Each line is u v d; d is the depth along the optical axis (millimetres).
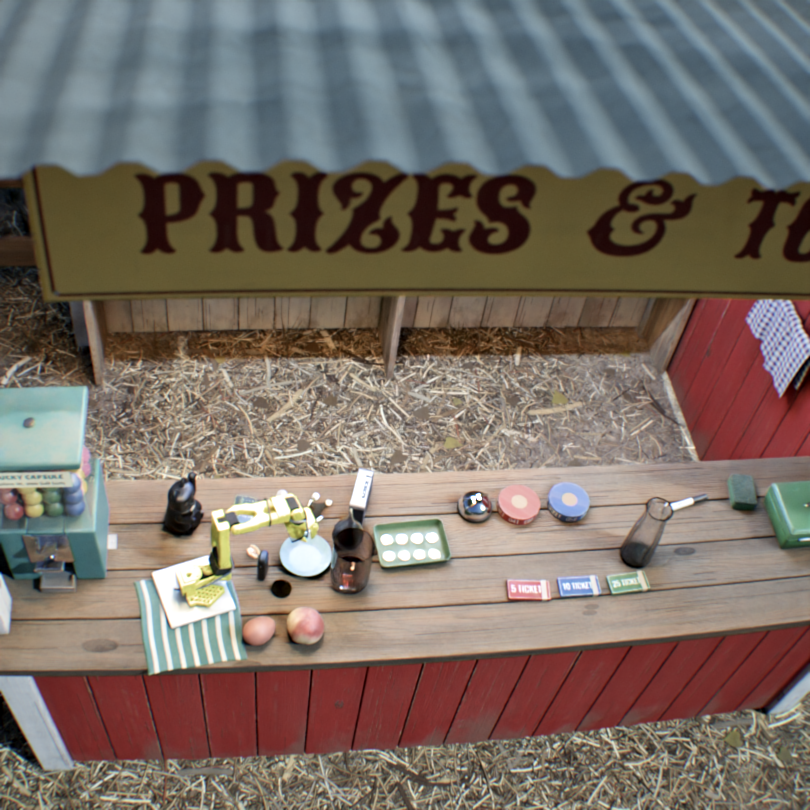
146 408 3729
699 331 3799
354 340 4073
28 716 2478
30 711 2454
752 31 1333
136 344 3929
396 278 1404
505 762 2994
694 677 2844
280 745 2835
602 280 1455
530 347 4157
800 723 3166
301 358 3978
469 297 4017
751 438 3411
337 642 2223
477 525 2470
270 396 3835
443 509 2490
